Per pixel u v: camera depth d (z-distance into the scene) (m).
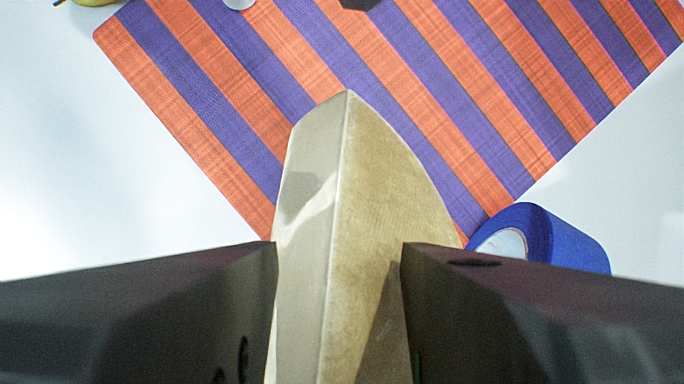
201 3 0.311
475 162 0.336
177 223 0.316
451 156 0.334
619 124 0.351
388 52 0.327
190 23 0.311
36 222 0.306
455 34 0.332
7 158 0.302
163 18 0.309
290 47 0.319
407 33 0.328
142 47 0.308
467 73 0.333
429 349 0.083
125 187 0.312
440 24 0.330
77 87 0.306
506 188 0.339
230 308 0.070
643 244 0.356
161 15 0.309
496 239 0.303
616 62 0.347
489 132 0.337
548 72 0.340
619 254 0.354
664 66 0.354
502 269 0.066
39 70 0.302
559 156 0.343
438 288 0.077
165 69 0.310
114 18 0.305
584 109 0.345
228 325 0.068
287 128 0.321
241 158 0.318
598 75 0.345
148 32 0.308
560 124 0.343
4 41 0.299
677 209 0.359
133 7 0.306
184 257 0.078
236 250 0.092
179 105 0.312
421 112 0.331
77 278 0.052
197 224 0.318
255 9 0.316
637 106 0.352
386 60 0.327
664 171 0.357
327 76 0.322
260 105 0.318
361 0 0.081
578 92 0.344
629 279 0.054
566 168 0.347
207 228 0.319
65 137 0.306
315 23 0.320
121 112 0.310
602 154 0.350
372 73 0.326
